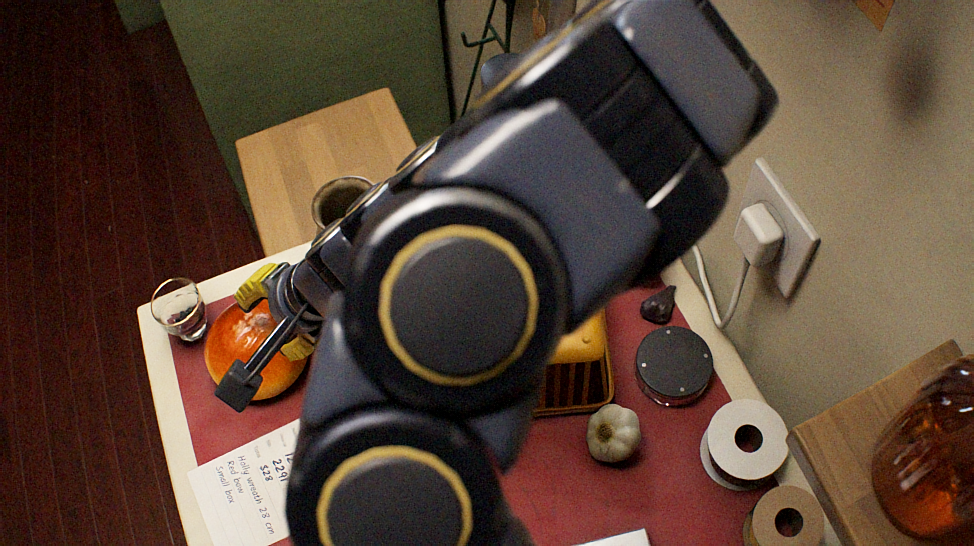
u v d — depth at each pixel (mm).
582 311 205
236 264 1691
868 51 433
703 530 636
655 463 670
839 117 489
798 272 596
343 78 1423
